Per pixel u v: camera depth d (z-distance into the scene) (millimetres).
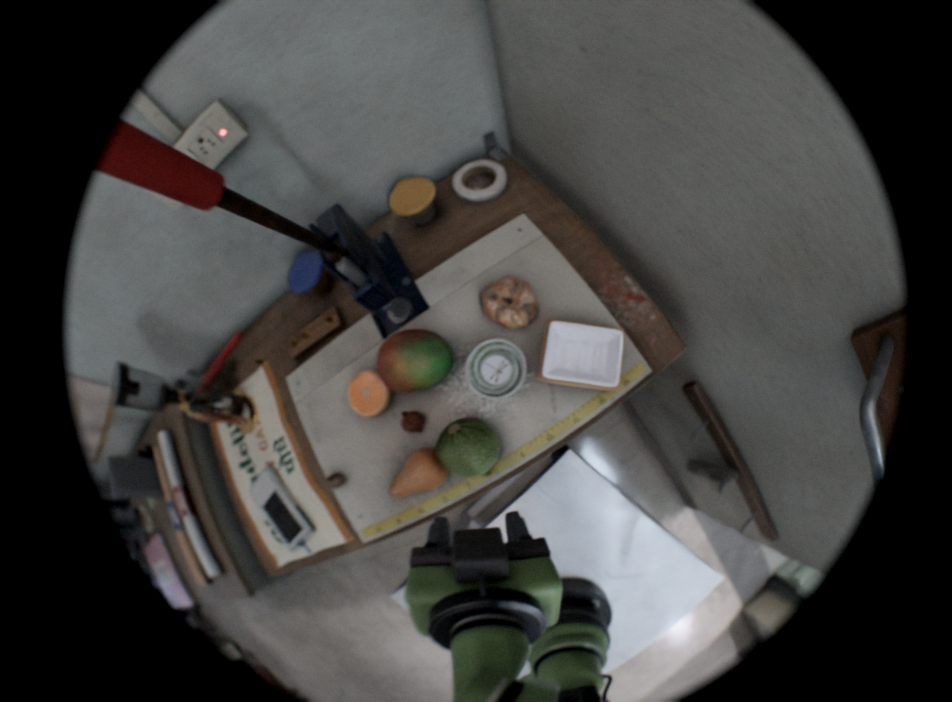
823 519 225
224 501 527
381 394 473
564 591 379
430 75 429
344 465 488
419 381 446
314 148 433
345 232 383
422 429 479
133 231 265
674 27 156
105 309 283
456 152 638
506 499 1155
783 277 237
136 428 544
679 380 633
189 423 560
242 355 642
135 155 59
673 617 341
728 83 159
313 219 566
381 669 891
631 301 527
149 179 78
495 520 479
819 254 173
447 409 490
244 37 185
